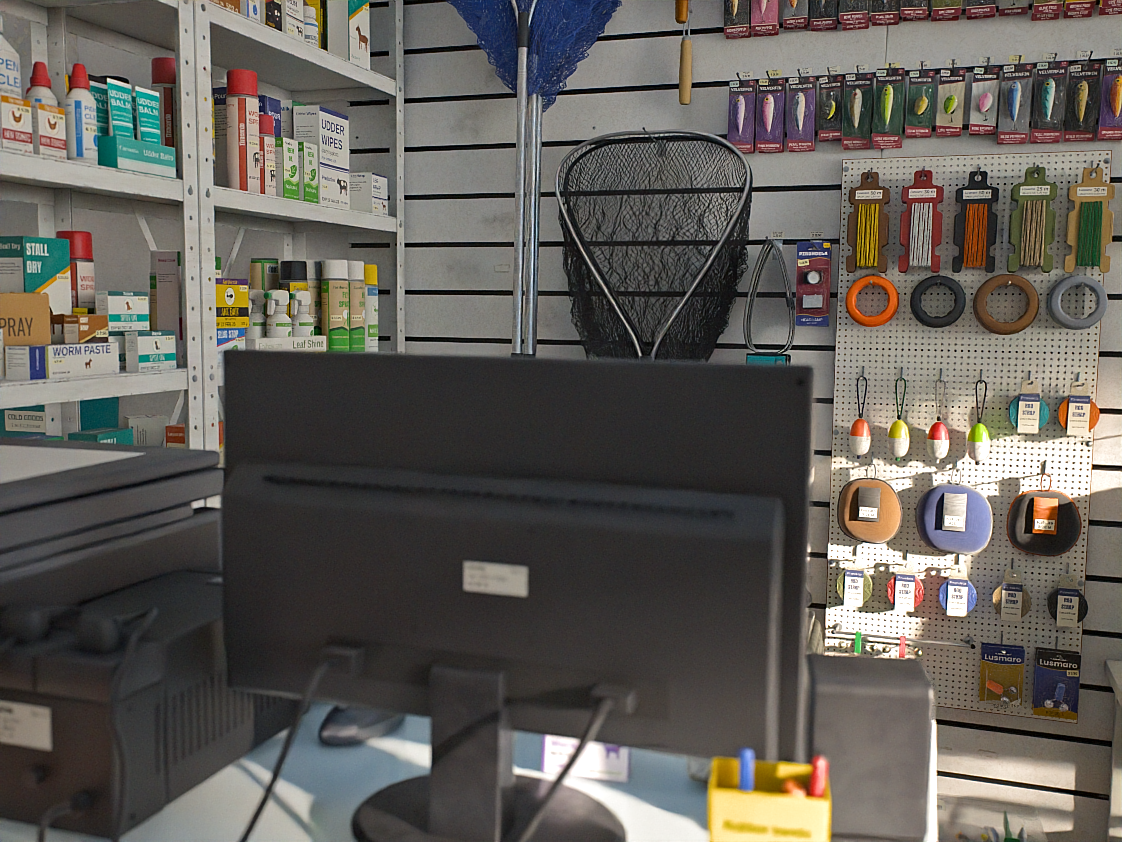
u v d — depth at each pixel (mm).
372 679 895
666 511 811
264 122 2080
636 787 1009
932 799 994
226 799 977
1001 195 2147
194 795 984
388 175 2586
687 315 2337
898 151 2217
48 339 1684
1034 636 2202
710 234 2354
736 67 2305
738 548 782
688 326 2333
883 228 2173
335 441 922
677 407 819
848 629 2319
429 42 2522
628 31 2372
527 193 2340
